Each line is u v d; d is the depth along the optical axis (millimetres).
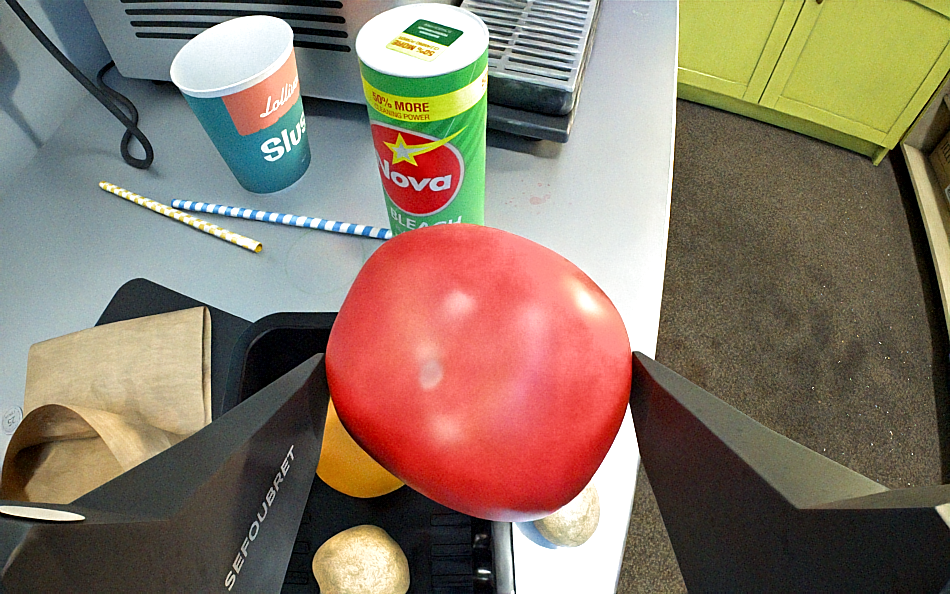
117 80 511
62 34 464
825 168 1608
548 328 86
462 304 88
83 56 507
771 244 1426
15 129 442
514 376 84
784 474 65
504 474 83
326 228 399
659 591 965
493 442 83
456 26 255
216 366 338
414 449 84
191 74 348
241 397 273
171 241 395
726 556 73
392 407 87
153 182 428
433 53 242
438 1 425
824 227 1471
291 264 387
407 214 322
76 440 300
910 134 1523
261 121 347
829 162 1626
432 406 84
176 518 56
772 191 1534
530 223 413
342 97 443
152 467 64
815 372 1223
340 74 421
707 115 1700
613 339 95
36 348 319
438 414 83
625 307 378
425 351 87
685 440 86
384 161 292
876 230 1480
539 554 291
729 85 1571
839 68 1387
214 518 64
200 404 317
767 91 1541
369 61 234
